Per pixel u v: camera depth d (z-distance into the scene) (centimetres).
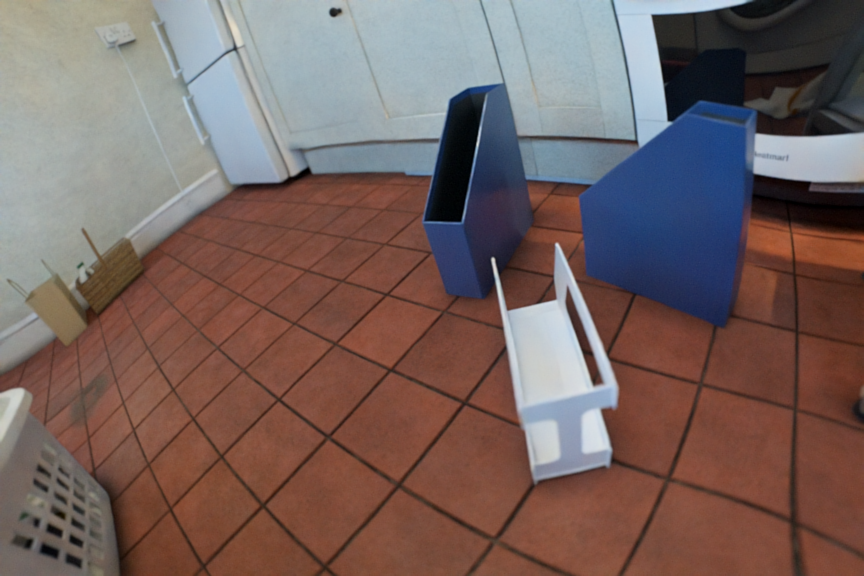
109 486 60.5
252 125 153.6
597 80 73.5
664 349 54.0
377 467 53.5
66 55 126.5
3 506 36.2
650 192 51.5
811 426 35.3
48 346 137.8
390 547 43.4
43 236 133.7
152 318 115.0
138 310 125.0
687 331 54.8
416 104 109.0
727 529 31.2
